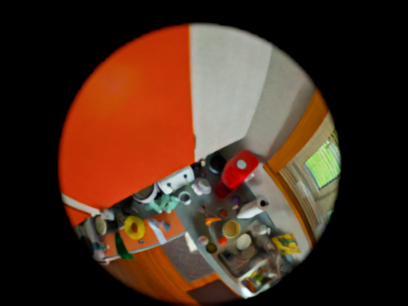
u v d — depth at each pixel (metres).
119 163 0.214
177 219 0.694
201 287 0.726
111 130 0.144
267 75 0.227
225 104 0.286
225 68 0.174
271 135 0.386
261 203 0.525
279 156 0.374
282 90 0.218
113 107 0.115
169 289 0.660
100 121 0.113
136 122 0.171
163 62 0.103
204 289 0.695
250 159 0.468
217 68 0.168
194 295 0.602
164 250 1.117
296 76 0.123
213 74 0.181
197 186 0.709
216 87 0.218
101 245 0.393
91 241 0.371
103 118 0.114
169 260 1.026
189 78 0.154
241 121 0.411
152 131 0.212
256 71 0.204
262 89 0.292
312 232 0.213
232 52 0.132
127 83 0.100
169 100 0.176
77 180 0.131
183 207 0.749
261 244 0.558
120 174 0.241
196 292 0.652
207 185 0.742
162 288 0.652
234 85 0.233
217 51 0.124
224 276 0.422
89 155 0.134
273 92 0.259
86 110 0.075
